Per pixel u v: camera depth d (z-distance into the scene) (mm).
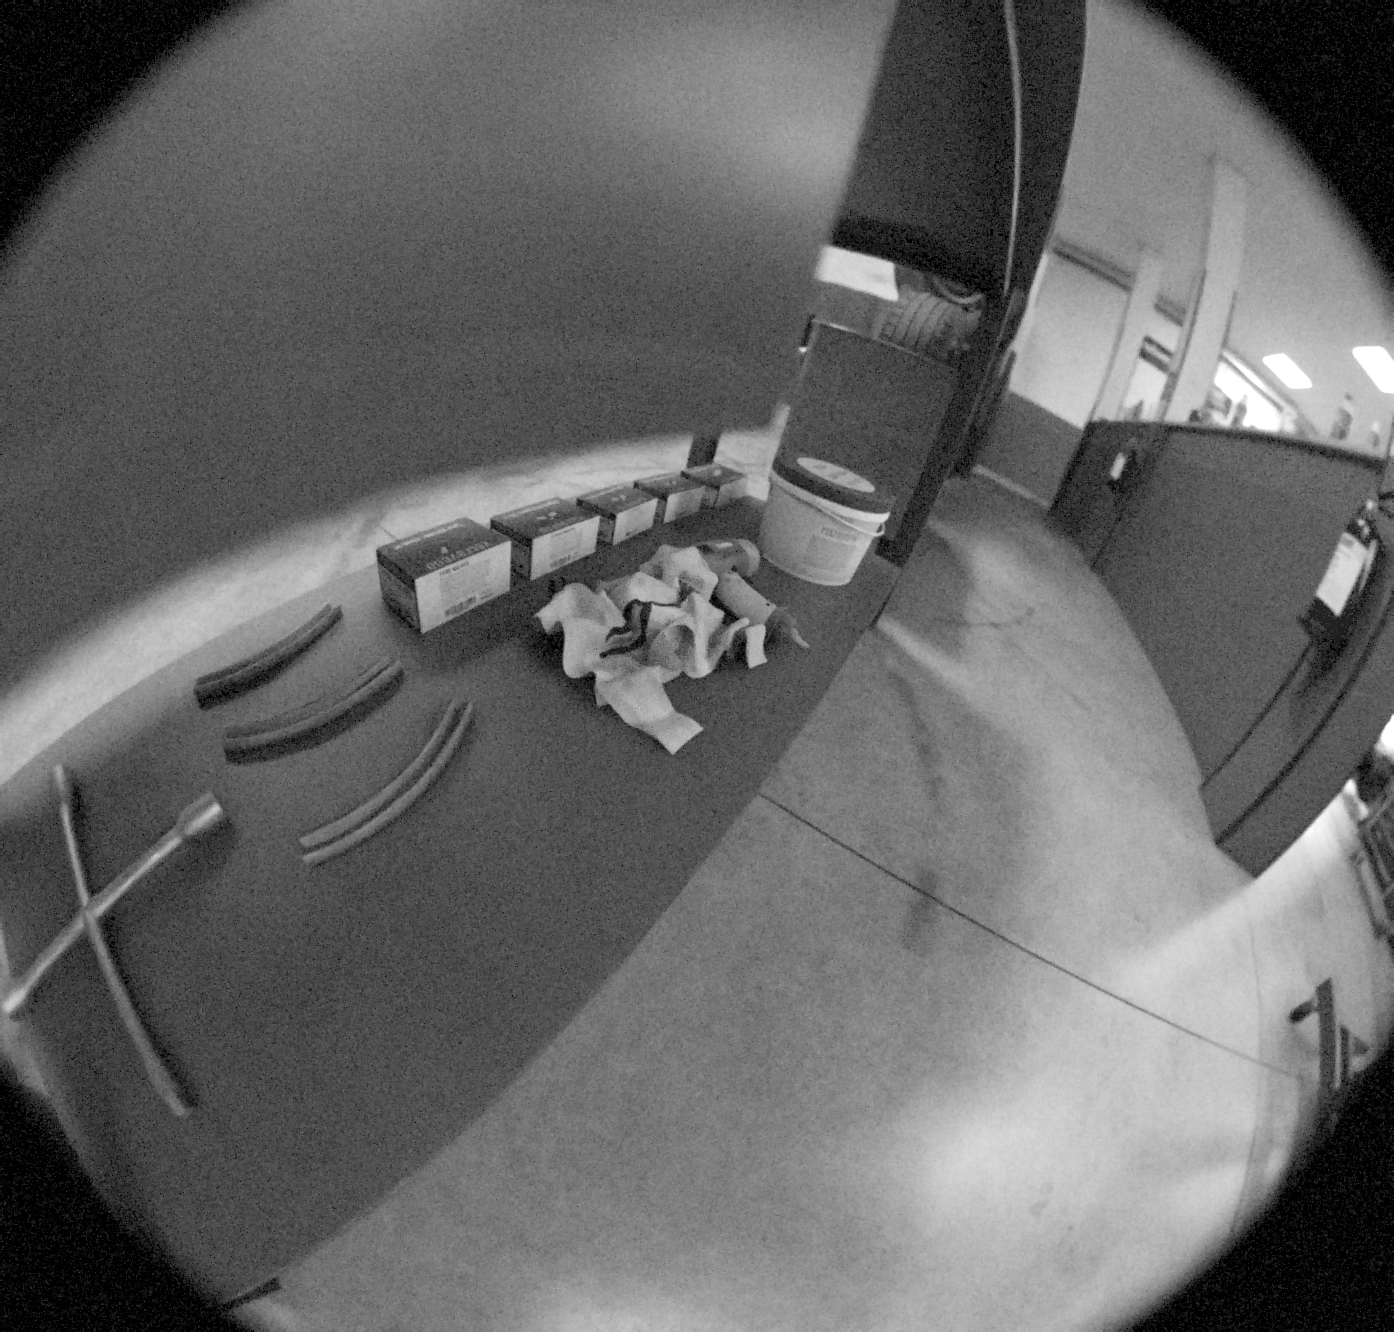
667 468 1672
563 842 355
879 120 258
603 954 293
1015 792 753
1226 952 453
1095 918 544
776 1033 398
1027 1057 367
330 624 463
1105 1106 280
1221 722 961
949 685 979
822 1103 337
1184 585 1483
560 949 288
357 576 547
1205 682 1133
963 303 1481
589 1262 175
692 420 102
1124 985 437
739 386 110
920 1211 223
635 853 362
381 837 311
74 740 217
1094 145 1327
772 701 541
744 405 117
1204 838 738
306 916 242
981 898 564
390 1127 157
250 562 767
